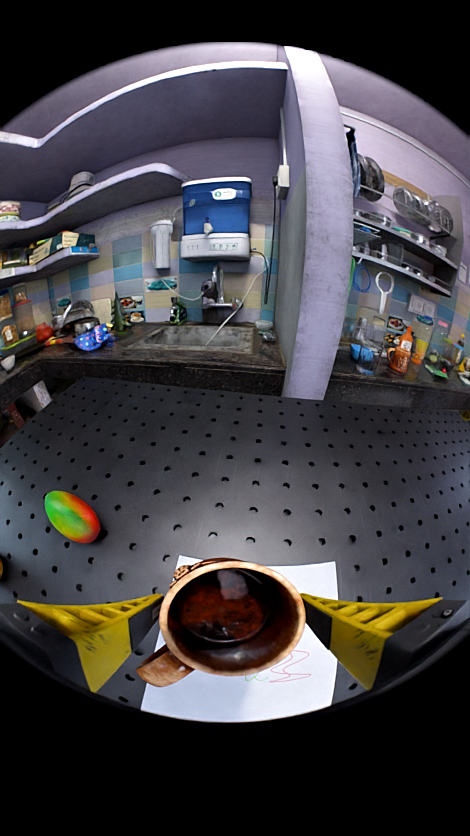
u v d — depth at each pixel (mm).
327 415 450
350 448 351
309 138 177
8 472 214
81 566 134
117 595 116
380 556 152
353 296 903
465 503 151
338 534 202
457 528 121
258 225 791
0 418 741
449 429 354
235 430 406
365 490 260
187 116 272
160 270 971
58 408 431
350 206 272
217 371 620
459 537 103
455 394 509
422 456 297
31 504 183
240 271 938
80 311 889
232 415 450
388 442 353
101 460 309
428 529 154
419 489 229
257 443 374
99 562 150
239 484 293
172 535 210
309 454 346
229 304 987
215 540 209
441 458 275
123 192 569
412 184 380
